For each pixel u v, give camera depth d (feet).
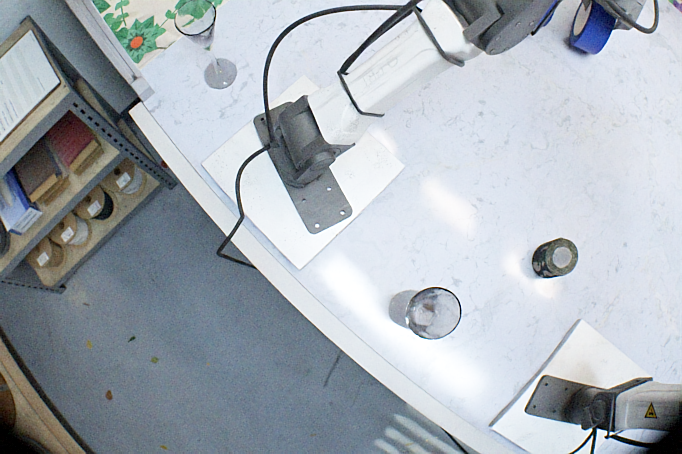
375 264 1.925
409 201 2.073
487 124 2.267
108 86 4.623
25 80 2.789
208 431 3.517
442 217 2.032
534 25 1.355
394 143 2.218
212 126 2.249
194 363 3.951
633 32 2.584
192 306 4.294
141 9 2.112
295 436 3.555
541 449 1.339
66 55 3.824
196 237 4.699
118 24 2.045
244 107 2.304
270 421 3.644
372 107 1.575
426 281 1.881
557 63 2.453
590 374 1.527
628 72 2.429
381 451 3.456
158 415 3.556
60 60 3.707
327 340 4.166
